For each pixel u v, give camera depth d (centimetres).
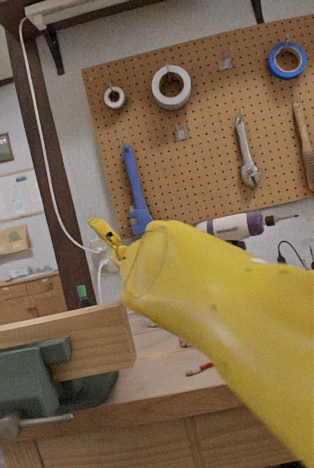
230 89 107.0
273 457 53.4
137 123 109.5
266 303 16.0
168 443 56.2
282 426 13.1
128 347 48.1
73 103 113.0
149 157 109.6
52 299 332.3
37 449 57.8
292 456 53.1
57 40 112.1
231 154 107.8
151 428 56.3
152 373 59.4
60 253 114.9
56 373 49.0
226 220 75.8
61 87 113.1
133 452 56.7
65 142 113.7
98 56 111.8
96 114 110.3
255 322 15.7
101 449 57.1
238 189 108.0
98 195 113.6
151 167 109.7
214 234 76.4
